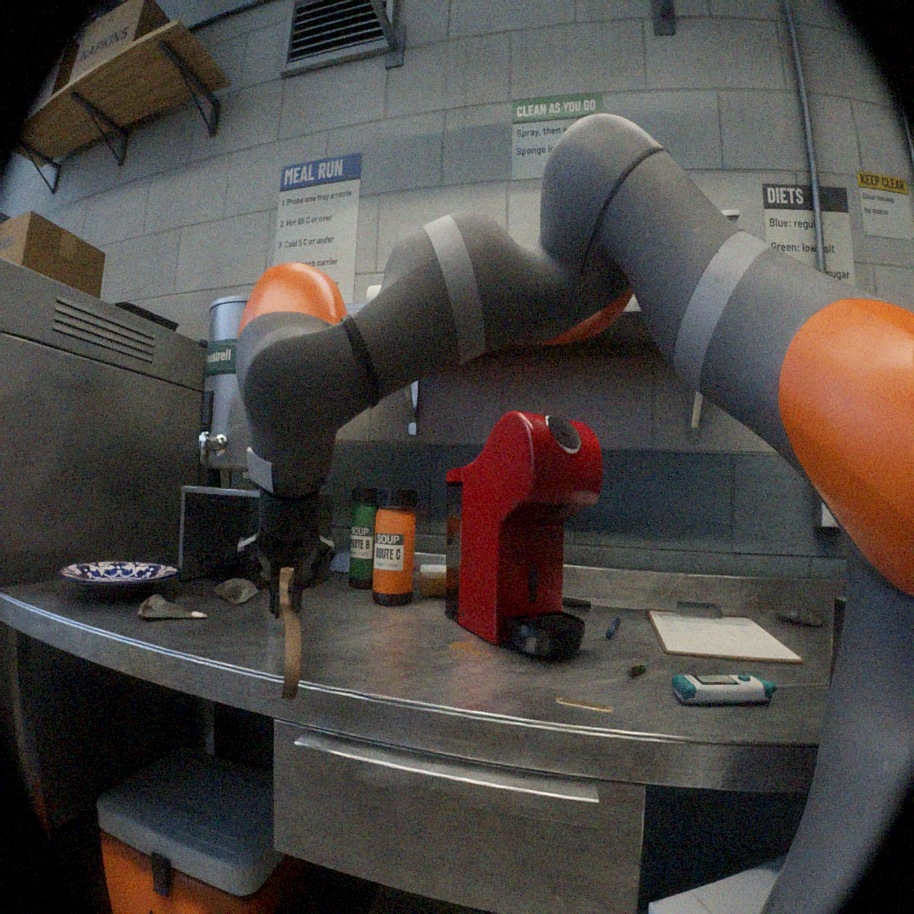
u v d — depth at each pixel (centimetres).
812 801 35.6
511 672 62.8
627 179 45.1
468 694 55.1
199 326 148.0
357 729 53.7
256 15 152.0
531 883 48.7
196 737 139.9
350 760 50.8
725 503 109.6
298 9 147.1
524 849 49.2
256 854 78.2
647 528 113.5
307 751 52.0
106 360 107.3
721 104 114.5
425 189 132.1
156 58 131.3
